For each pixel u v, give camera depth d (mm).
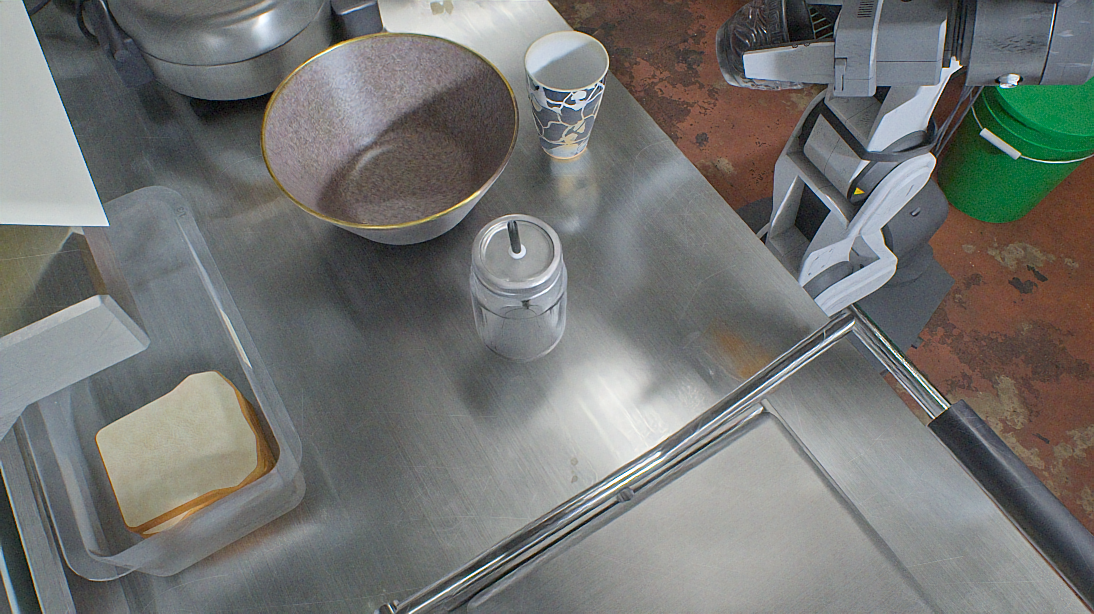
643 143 886
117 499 618
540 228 660
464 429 722
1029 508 462
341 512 684
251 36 819
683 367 753
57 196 223
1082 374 1747
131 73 864
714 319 778
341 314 778
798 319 779
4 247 216
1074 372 1749
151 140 883
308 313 779
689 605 477
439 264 807
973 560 669
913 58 514
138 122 896
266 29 823
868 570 488
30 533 575
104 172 861
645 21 2275
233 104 910
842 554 492
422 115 850
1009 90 1689
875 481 701
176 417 651
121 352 229
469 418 727
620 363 755
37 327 206
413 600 468
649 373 750
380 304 784
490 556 483
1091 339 1789
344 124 829
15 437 610
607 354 759
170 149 877
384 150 857
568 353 759
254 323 773
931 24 496
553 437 719
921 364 1756
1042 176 1761
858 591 482
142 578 657
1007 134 1712
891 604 478
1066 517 456
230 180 857
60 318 207
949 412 488
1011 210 1887
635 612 475
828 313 1511
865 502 692
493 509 687
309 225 829
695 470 518
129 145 879
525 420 726
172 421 649
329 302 785
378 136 855
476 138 824
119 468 630
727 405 526
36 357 212
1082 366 1756
